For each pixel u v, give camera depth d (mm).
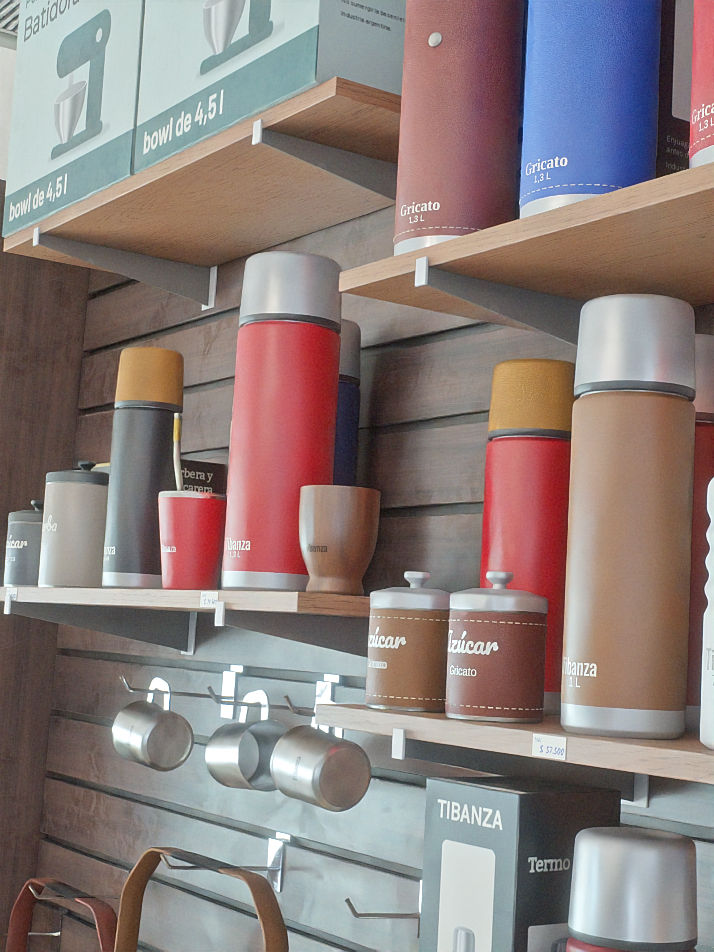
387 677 1249
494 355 1558
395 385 1698
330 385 1505
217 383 2076
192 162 1618
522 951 1070
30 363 2386
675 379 1074
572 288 1282
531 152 1172
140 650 2142
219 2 1591
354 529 1392
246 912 1841
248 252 1997
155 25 1721
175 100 1657
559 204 1145
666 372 1071
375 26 1451
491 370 1559
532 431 1336
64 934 2237
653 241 1120
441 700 1249
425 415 1645
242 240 1936
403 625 1248
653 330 1073
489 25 1300
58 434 2407
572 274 1233
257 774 1706
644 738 1047
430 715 1199
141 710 1857
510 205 1309
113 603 1646
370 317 1757
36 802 2354
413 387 1669
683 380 1079
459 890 1116
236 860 1860
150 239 1956
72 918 2226
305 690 1777
